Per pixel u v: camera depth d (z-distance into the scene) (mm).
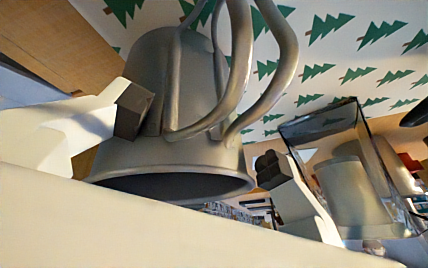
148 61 96
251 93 183
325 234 64
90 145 57
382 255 168
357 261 54
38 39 118
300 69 159
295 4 110
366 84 184
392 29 130
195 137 72
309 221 69
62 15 107
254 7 110
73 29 114
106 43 124
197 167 61
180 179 152
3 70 288
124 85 60
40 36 117
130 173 58
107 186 106
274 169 83
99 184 98
